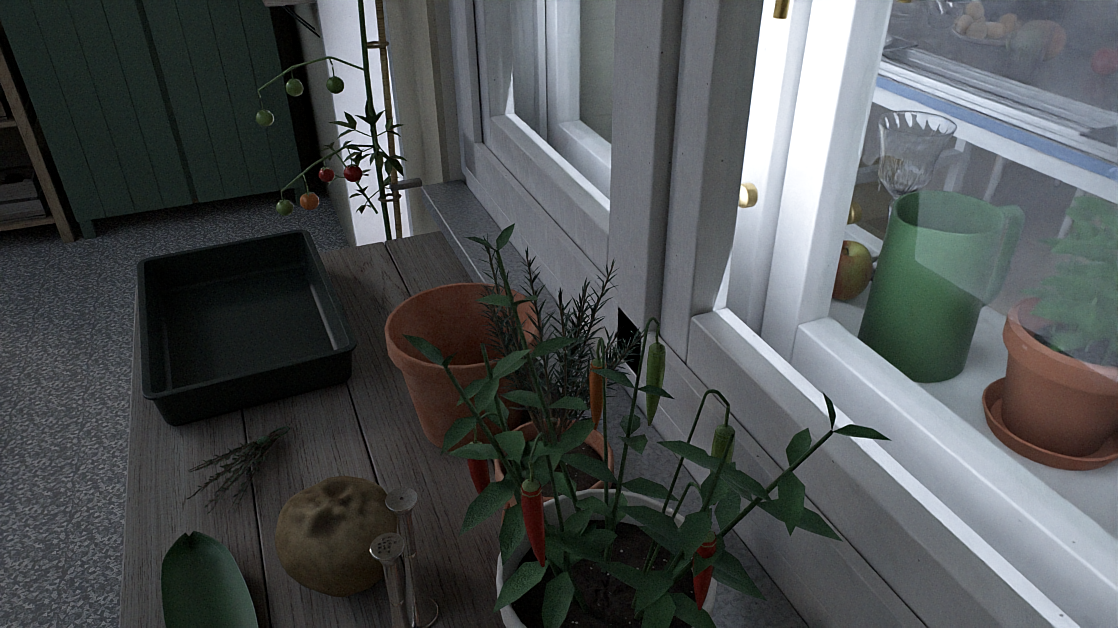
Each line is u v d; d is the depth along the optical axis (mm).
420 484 846
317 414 942
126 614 719
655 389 545
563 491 614
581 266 909
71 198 2927
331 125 2680
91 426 2155
